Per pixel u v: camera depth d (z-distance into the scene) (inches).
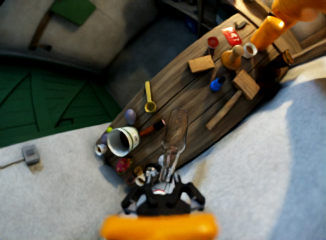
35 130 15.16
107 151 26.18
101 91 52.92
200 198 5.77
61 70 32.80
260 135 10.60
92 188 18.44
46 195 9.28
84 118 32.97
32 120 15.17
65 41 26.12
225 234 4.35
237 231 3.97
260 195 5.06
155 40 50.66
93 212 14.62
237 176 8.80
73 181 15.89
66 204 11.49
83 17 21.73
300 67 9.26
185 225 2.18
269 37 9.66
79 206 13.32
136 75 55.79
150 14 43.19
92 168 21.90
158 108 21.42
